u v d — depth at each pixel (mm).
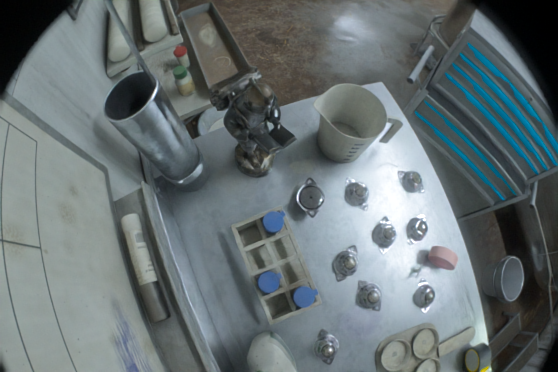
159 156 373
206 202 557
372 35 1701
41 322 113
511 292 1220
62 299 144
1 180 103
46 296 128
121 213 286
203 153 574
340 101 506
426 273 531
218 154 573
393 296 525
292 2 1768
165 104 301
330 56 1648
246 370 504
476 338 503
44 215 150
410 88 1613
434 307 519
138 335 232
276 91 1594
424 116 903
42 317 116
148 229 283
